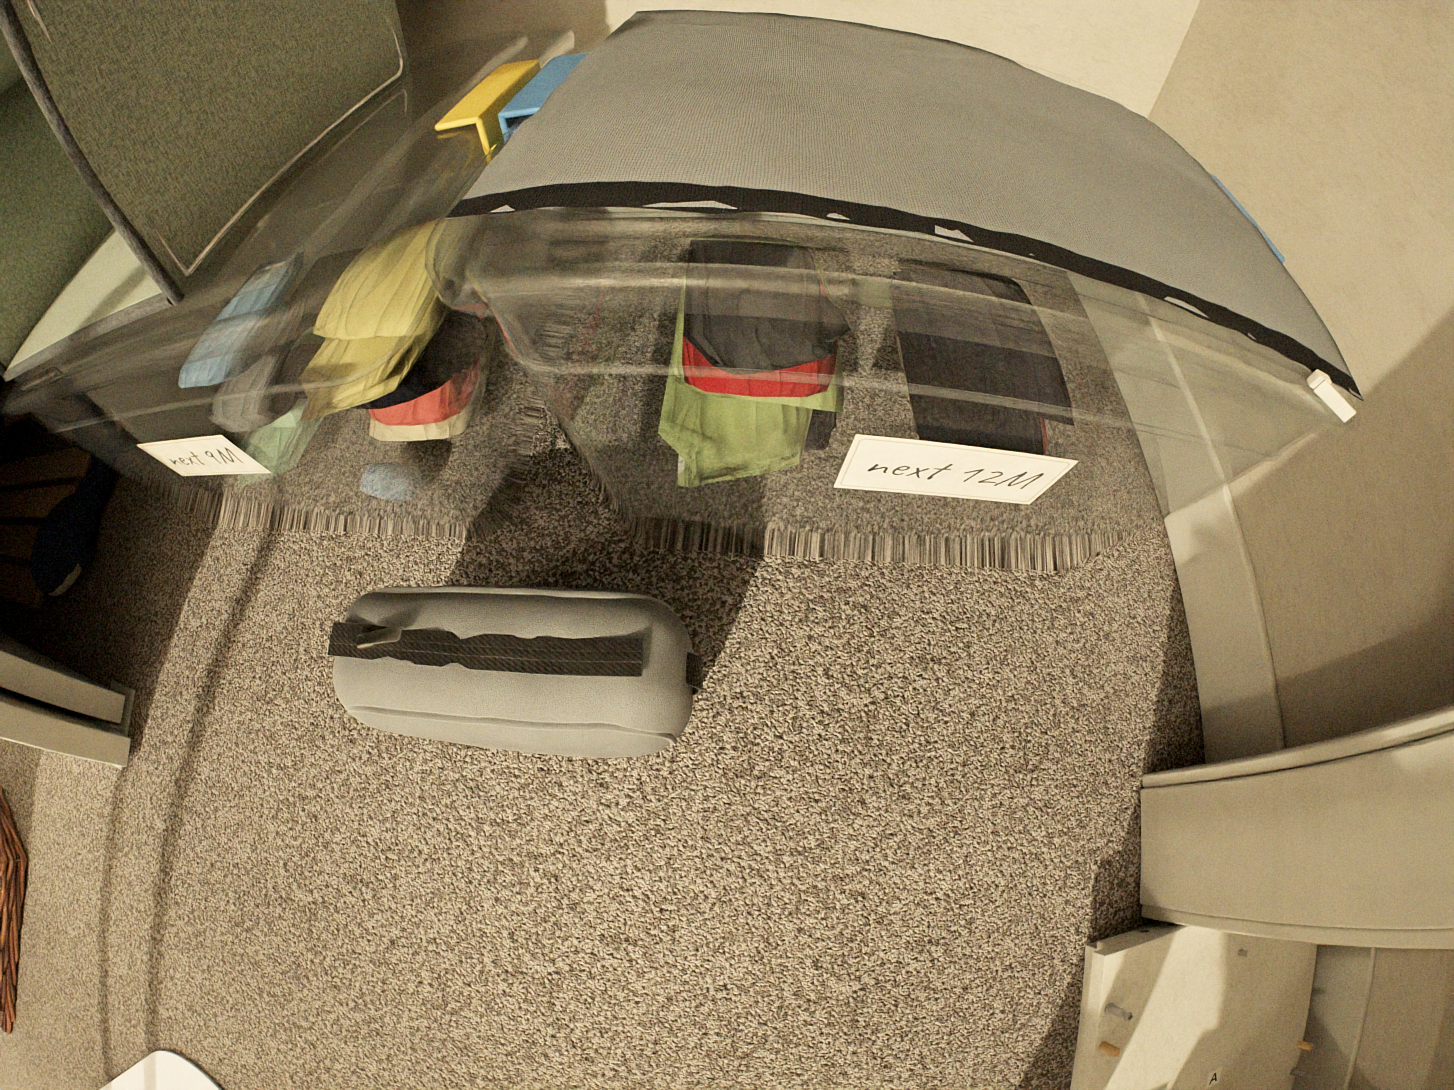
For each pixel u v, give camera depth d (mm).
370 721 269
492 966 296
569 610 285
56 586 349
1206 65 253
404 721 267
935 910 318
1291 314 157
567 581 412
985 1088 254
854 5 344
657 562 420
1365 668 202
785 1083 266
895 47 264
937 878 328
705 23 257
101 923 240
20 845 236
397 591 291
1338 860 143
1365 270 174
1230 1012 216
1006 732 369
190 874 289
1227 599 349
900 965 303
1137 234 168
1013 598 411
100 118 72
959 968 299
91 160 78
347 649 263
